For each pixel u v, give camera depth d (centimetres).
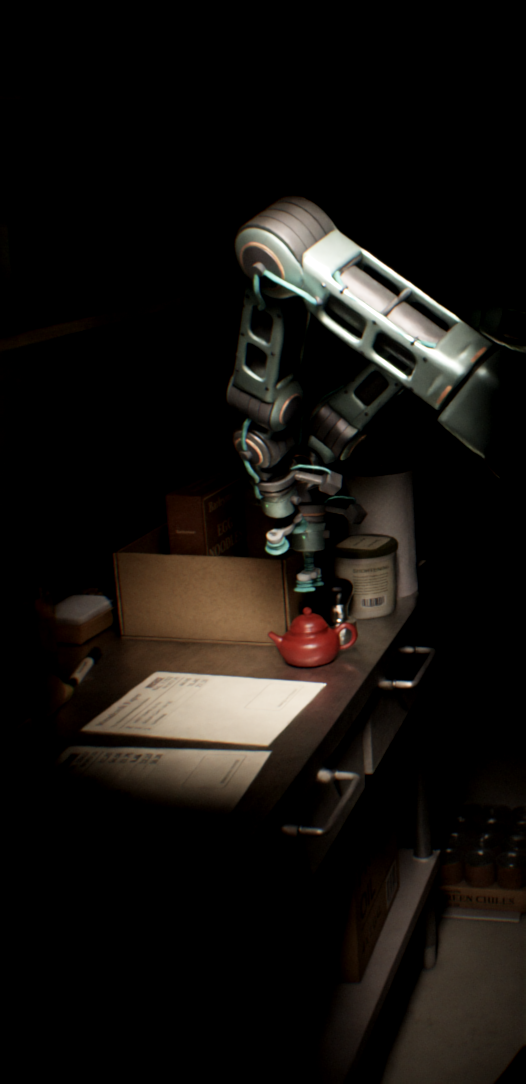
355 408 191.3
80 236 192.4
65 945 156.1
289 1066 202.1
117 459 261.0
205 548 207.7
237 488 219.8
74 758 167.0
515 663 405.6
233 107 319.9
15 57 170.1
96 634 212.6
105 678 194.5
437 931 282.5
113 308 199.9
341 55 368.7
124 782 160.0
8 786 159.9
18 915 156.1
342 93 371.2
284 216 141.7
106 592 233.9
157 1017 189.0
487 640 405.2
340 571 217.1
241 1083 198.5
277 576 203.5
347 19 366.1
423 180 373.7
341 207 379.2
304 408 263.0
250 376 158.5
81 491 246.4
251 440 166.8
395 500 225.1
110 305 202.2
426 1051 243.7
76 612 217.7
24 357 225.3
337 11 365.9
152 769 163.5
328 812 178.9
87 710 182.7
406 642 217.8
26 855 143.3
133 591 209.0
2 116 217.2
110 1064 189.6
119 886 141.4
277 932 158.5
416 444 393.2
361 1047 208.3
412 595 230.5
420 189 374.5
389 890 243.8
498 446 140.9
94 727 176.5
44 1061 187.9
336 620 211.5
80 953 156.1
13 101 182.7
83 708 183.4
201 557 205.2
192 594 207.1
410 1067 239.4
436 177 372.9
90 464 249.7
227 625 207.3
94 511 251.6
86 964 229.7
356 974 222.3
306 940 221.9
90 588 225.9
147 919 153.4
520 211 371.6
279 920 159.2
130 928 154.1
